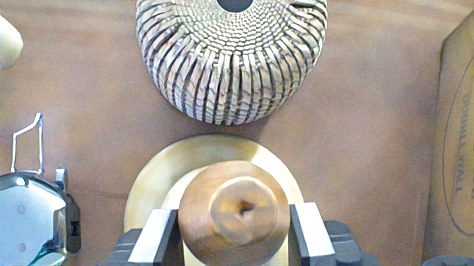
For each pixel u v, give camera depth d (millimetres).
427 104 277
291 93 229
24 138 263
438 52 282
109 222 259
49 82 268
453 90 253
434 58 282
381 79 278
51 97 267
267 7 205
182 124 269
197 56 202
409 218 267
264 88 207
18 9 273
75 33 273
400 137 274
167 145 267
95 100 268
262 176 118
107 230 259
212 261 121
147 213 243
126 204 259
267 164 257
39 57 270
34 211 216
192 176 211
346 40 280
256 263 121
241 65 201
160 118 269
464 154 230
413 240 266
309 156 270
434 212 254
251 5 205
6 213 215
